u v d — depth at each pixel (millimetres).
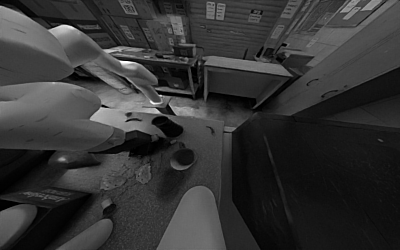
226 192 297
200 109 1667
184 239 100
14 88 108
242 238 235
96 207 218
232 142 394
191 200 183
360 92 680
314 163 150
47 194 204
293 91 1141
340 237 96
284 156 154
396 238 99
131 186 250
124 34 1275
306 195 119
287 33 2045
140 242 189
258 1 1764
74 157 232
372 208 115
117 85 1560
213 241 103
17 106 91
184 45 1258
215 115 1590
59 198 198
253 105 1891
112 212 214
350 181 135
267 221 132
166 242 104
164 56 1089
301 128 203
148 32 1225
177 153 271
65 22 955
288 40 1965
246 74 1101
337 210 111
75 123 123
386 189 132
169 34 2212
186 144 348
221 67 1054
